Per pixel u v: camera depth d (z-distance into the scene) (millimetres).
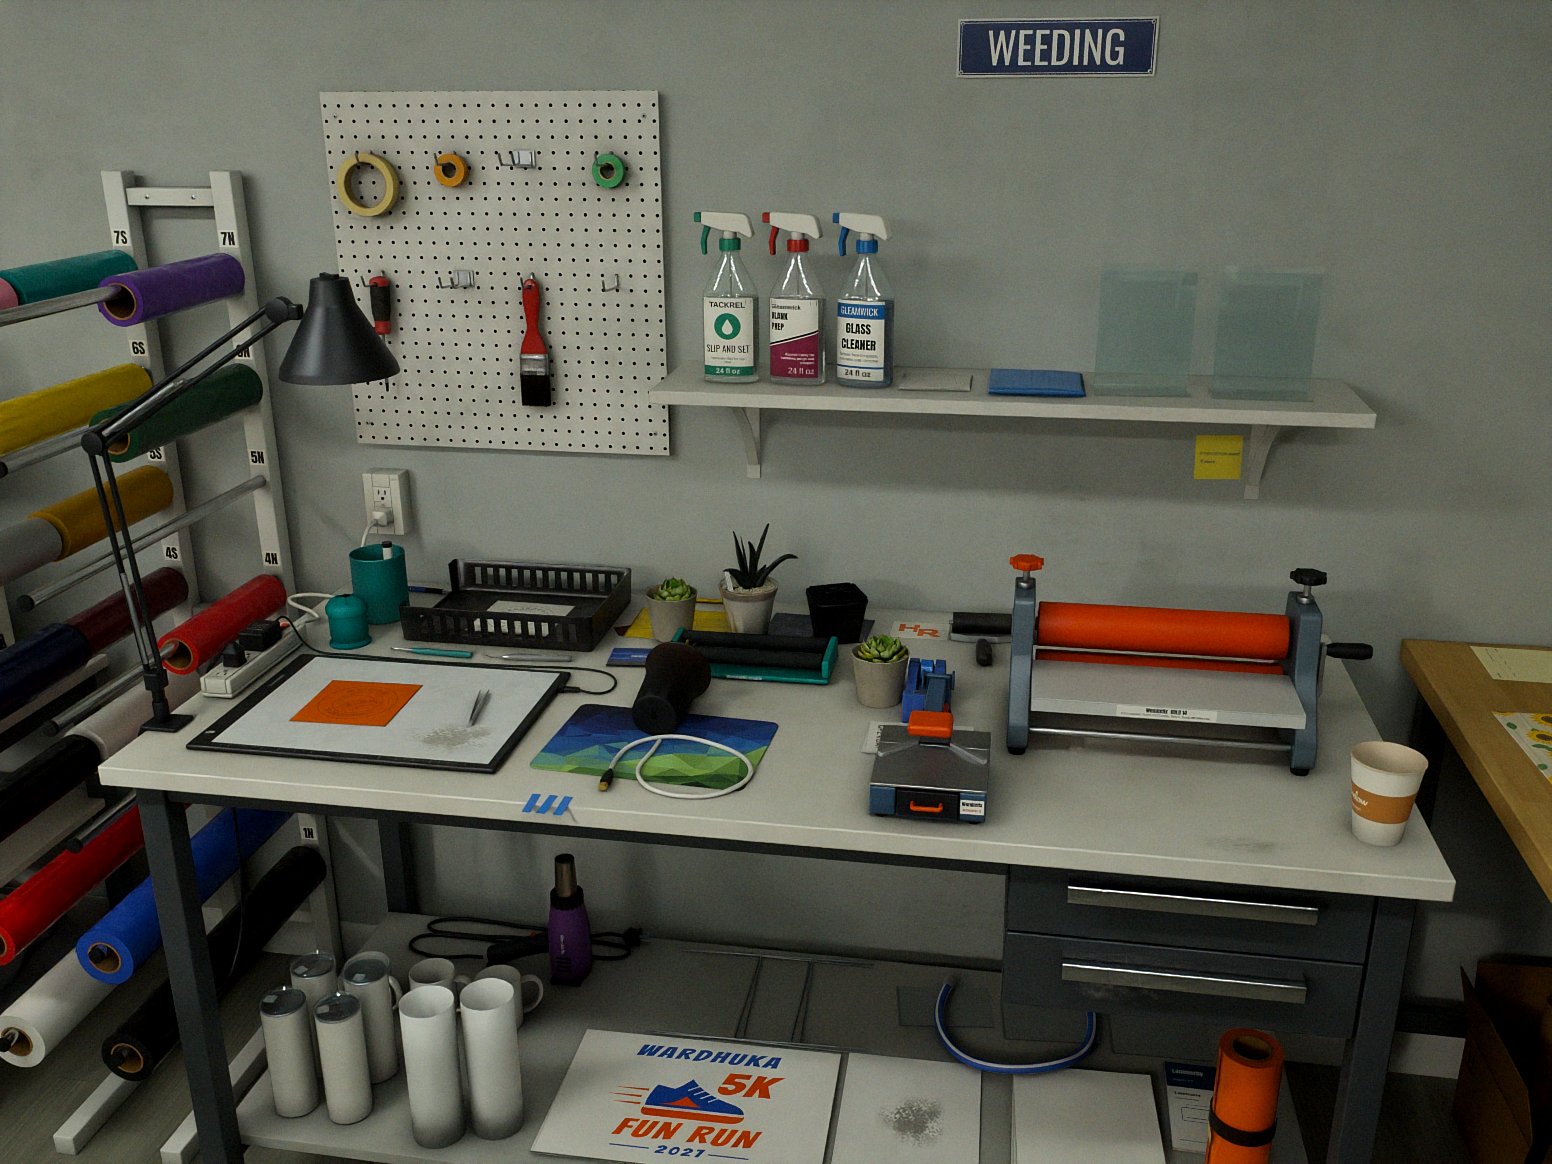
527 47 2331
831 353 2415
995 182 2273
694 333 2446
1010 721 1962
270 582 2638
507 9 2316
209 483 2717
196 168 2505
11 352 2697
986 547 2483
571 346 2470
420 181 2418
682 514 2564
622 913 2886
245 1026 2836
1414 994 2631
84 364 2677
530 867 2888
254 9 2390
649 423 2493
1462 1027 2540
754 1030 2503
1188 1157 2203
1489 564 2339
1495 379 2239
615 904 2882
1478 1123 2445
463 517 2645
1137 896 1744
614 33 2299
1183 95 2180
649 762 1965
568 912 2587
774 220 2190
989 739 1915
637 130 2324
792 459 2492
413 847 2923
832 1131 2262
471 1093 2233
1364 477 2327
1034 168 2255
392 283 2490
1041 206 2273
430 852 2920
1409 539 2348
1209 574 2429
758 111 2301
